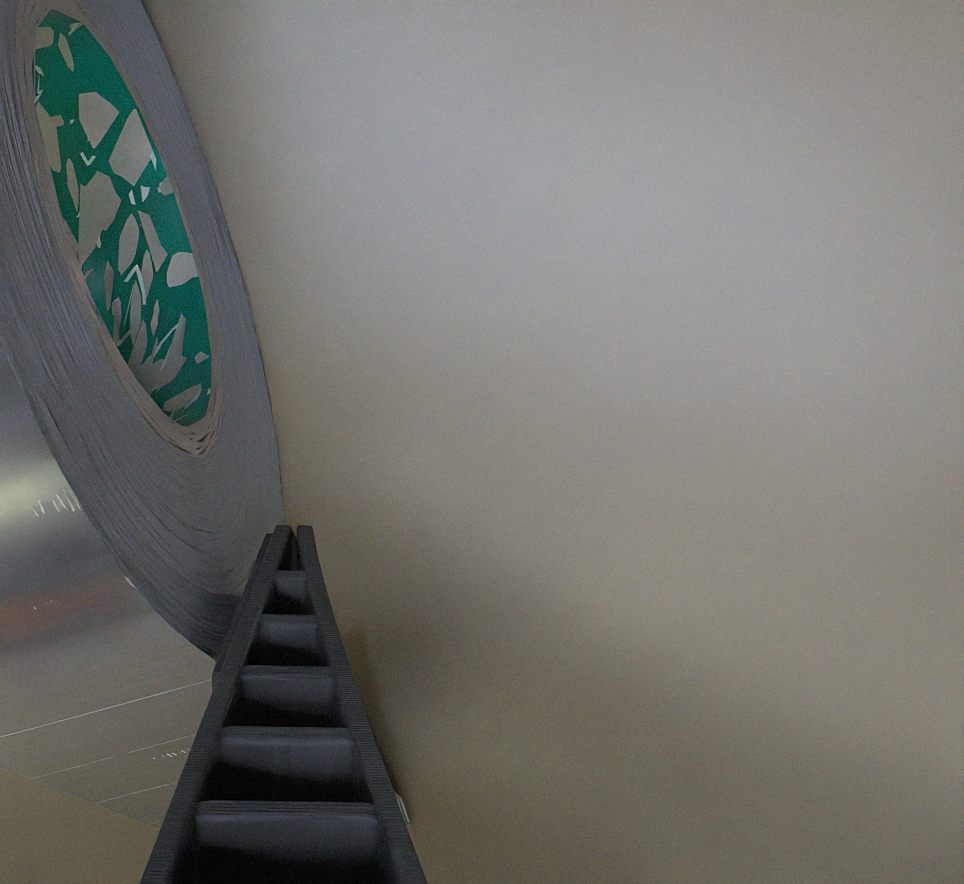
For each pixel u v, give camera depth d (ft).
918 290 0.653
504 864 0.699
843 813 0.689
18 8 0.444
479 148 0.652
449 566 0.679
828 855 0.692
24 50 0.439
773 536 0.672
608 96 0.646
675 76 0.644
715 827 0.693
